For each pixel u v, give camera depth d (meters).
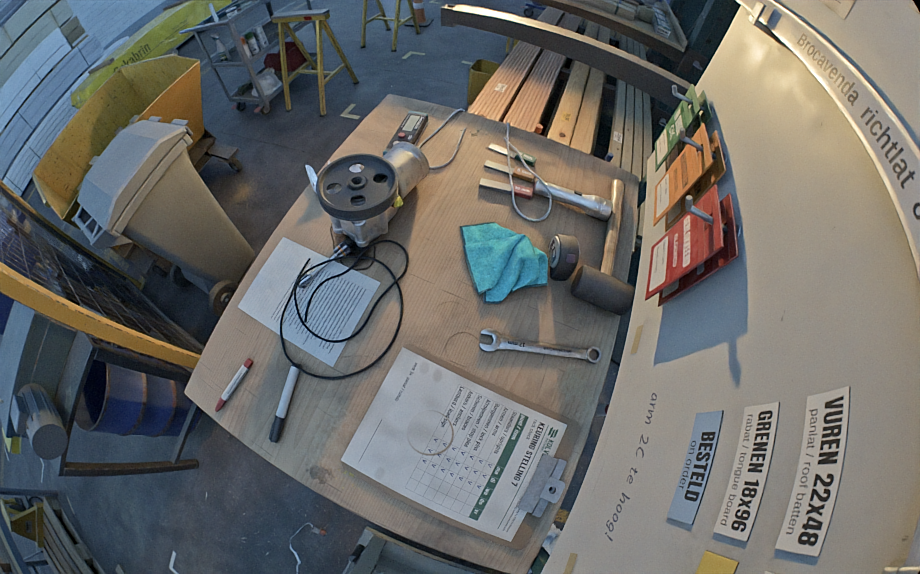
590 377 0.492
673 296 0.330
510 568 0.374
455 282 0.554
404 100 0.749
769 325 0.172
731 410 0.183
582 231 0.598
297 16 1.434
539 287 0.552
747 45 0.222
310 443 0.448
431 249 0.578
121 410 0.758
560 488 0.403
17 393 0.316
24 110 1.486
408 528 0.402
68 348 0.533
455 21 0.761
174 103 1.065
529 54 1.499
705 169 0.285
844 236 0.102
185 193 0.951
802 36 0.100
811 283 0.133
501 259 0.544
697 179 0.303
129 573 0.780
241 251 1.435
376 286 0.549
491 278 0.543
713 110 0.328
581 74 1.458
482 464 0.439
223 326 0.517
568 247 0.504
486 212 0.610
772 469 0.115
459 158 0.664
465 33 2.560
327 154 1.863
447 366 0.497
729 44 0.270
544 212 0.613
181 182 0.909
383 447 0.447
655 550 0.178
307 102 2.103
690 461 0.202
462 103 2.059
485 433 0.457
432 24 2.654
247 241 1.621
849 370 0.081
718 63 0.311
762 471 0.122
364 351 0.507
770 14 0.138
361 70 2.265
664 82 0.647
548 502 0.416
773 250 0.185
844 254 0.101
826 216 0.121
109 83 1.119
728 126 0.285
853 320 0.086
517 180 0.643
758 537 0.094
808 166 0.142
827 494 0.061
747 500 0.121
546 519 0.405
